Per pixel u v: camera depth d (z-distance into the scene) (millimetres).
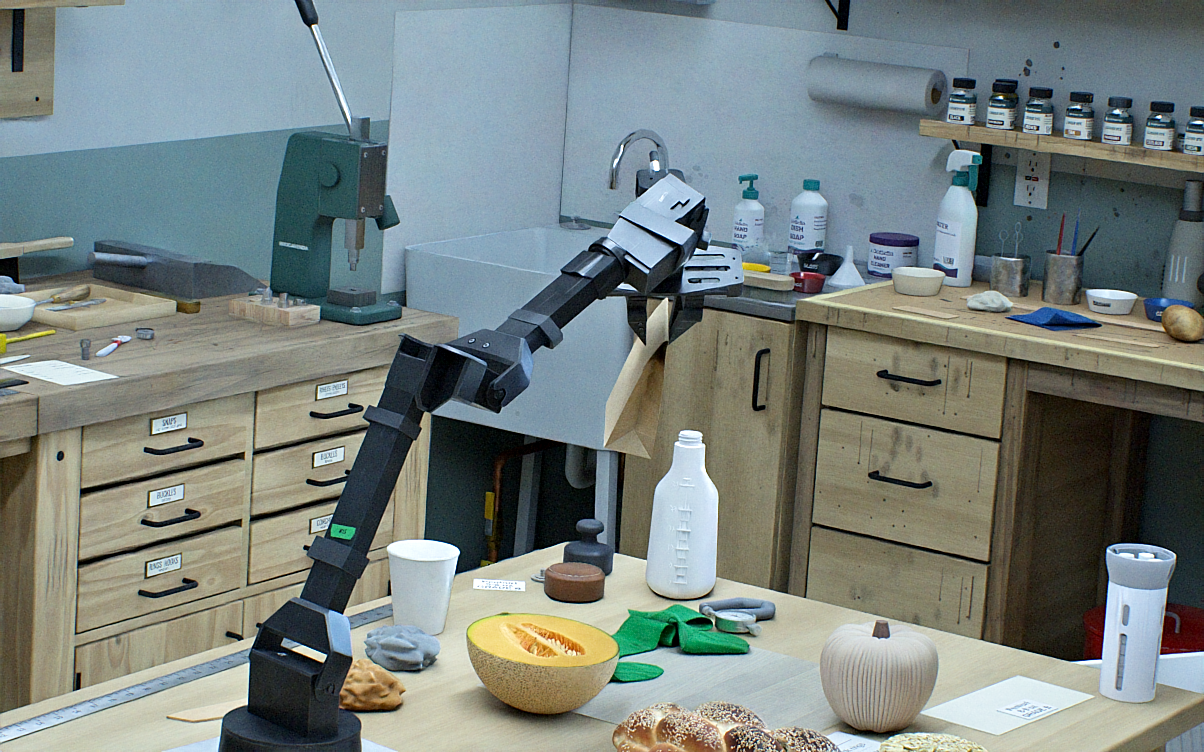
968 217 5770
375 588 5150
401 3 6014
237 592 4851
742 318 5651
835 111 6163
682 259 2815
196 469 4725
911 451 5493
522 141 6432
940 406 5447
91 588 4556
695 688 3152
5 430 4300
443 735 2951
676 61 6368
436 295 6062
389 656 3144
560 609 3416
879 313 5461
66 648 4533
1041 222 5934
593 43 6483
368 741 2870
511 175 6419
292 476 4911
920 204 6079
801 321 5624
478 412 6057
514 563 3599
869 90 5966
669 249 2805
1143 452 5828
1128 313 5609
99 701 2983
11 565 4476
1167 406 5197
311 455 4943
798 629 3397
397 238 6127
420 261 6070
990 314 5520
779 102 6237
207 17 5548
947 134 5803
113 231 5436
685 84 6363
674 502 3463
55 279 5272
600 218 6532
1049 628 5696
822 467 5606
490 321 5995
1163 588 3187
